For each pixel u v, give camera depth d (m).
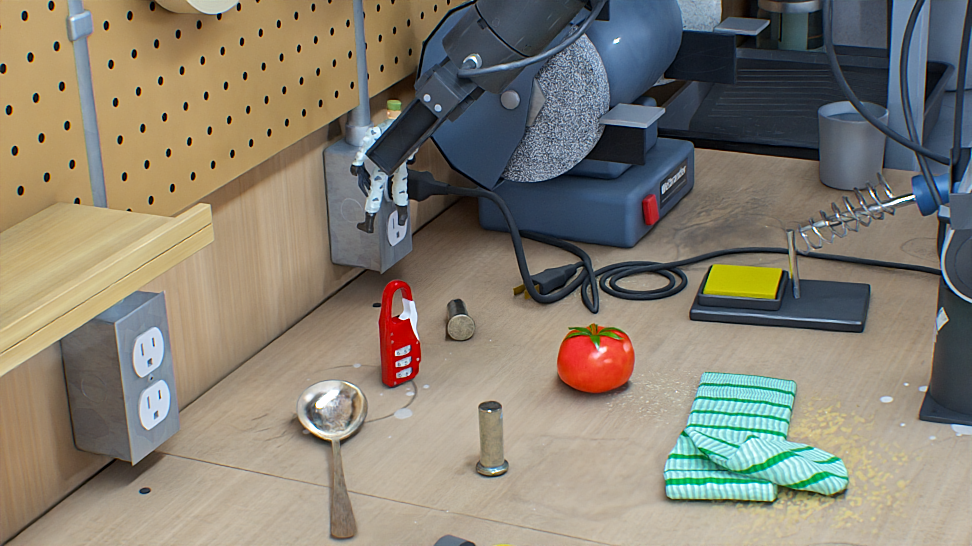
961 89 1.255
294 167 1.434
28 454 1.174
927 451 1.222
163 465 1.245
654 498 1.178
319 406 1.292
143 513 1.185
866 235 1.588
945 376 1.263
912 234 1.586
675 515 1.157
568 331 1.425
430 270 1.552
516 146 1.493
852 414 1.274
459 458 1.238
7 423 1.151
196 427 1.296
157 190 1.220
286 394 1.340
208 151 1.270
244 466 1.239
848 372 1.338
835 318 1.404
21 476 1.171
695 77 1.709
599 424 1.277
